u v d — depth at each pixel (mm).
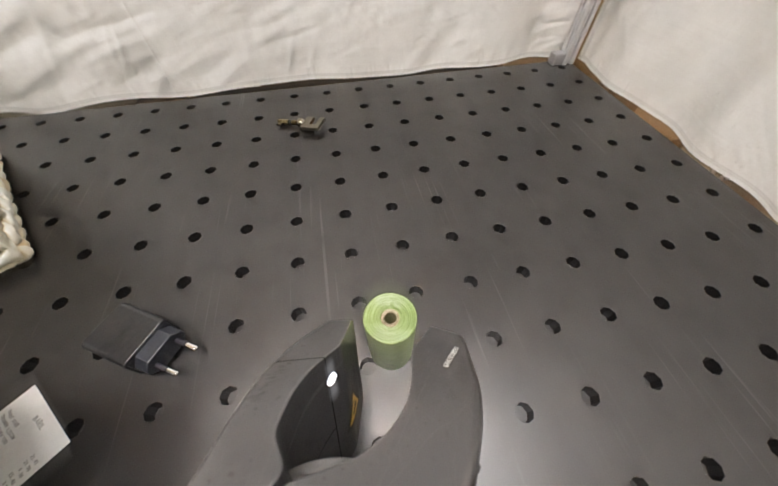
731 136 326
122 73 425
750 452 188
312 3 407
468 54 492
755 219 302
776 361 221
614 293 254
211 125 409
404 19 433
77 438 195
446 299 252
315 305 250
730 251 279
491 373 217
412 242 288
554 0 466
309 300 252
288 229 299
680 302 249
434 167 354
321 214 310
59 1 356
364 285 261
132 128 406
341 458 92
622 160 359
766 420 198
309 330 237
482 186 334
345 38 442
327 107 435
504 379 215
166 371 207
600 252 280
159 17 378
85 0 358
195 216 310
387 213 311
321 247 285
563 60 503
